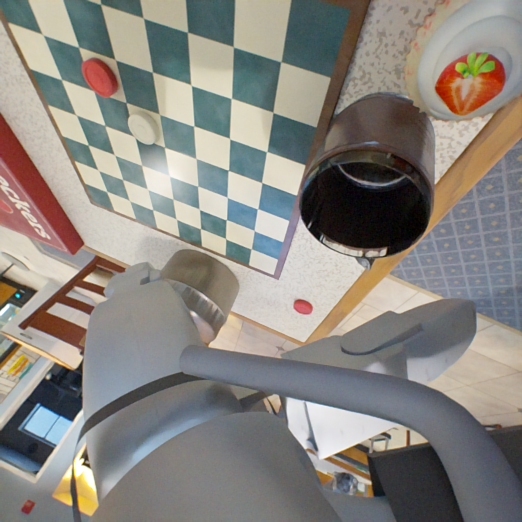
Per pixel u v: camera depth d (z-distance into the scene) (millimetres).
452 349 105
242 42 223
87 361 82
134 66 271
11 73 343
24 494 3913
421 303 1525
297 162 285
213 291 458
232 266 484
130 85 288
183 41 238
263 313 573
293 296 484
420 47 160
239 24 214
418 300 1517
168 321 92
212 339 482
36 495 3927
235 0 204
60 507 3905
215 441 54
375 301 1658
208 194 366
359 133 178
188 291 440
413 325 98
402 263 1365
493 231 1076
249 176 320
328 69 215
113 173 405
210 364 62
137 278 148
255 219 369
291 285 462
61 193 513
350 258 367
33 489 3953
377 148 165
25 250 3366
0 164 439
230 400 74
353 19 189
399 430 3264
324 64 214
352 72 216
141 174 385
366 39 198
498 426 2218
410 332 97
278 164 295
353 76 217
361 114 195
